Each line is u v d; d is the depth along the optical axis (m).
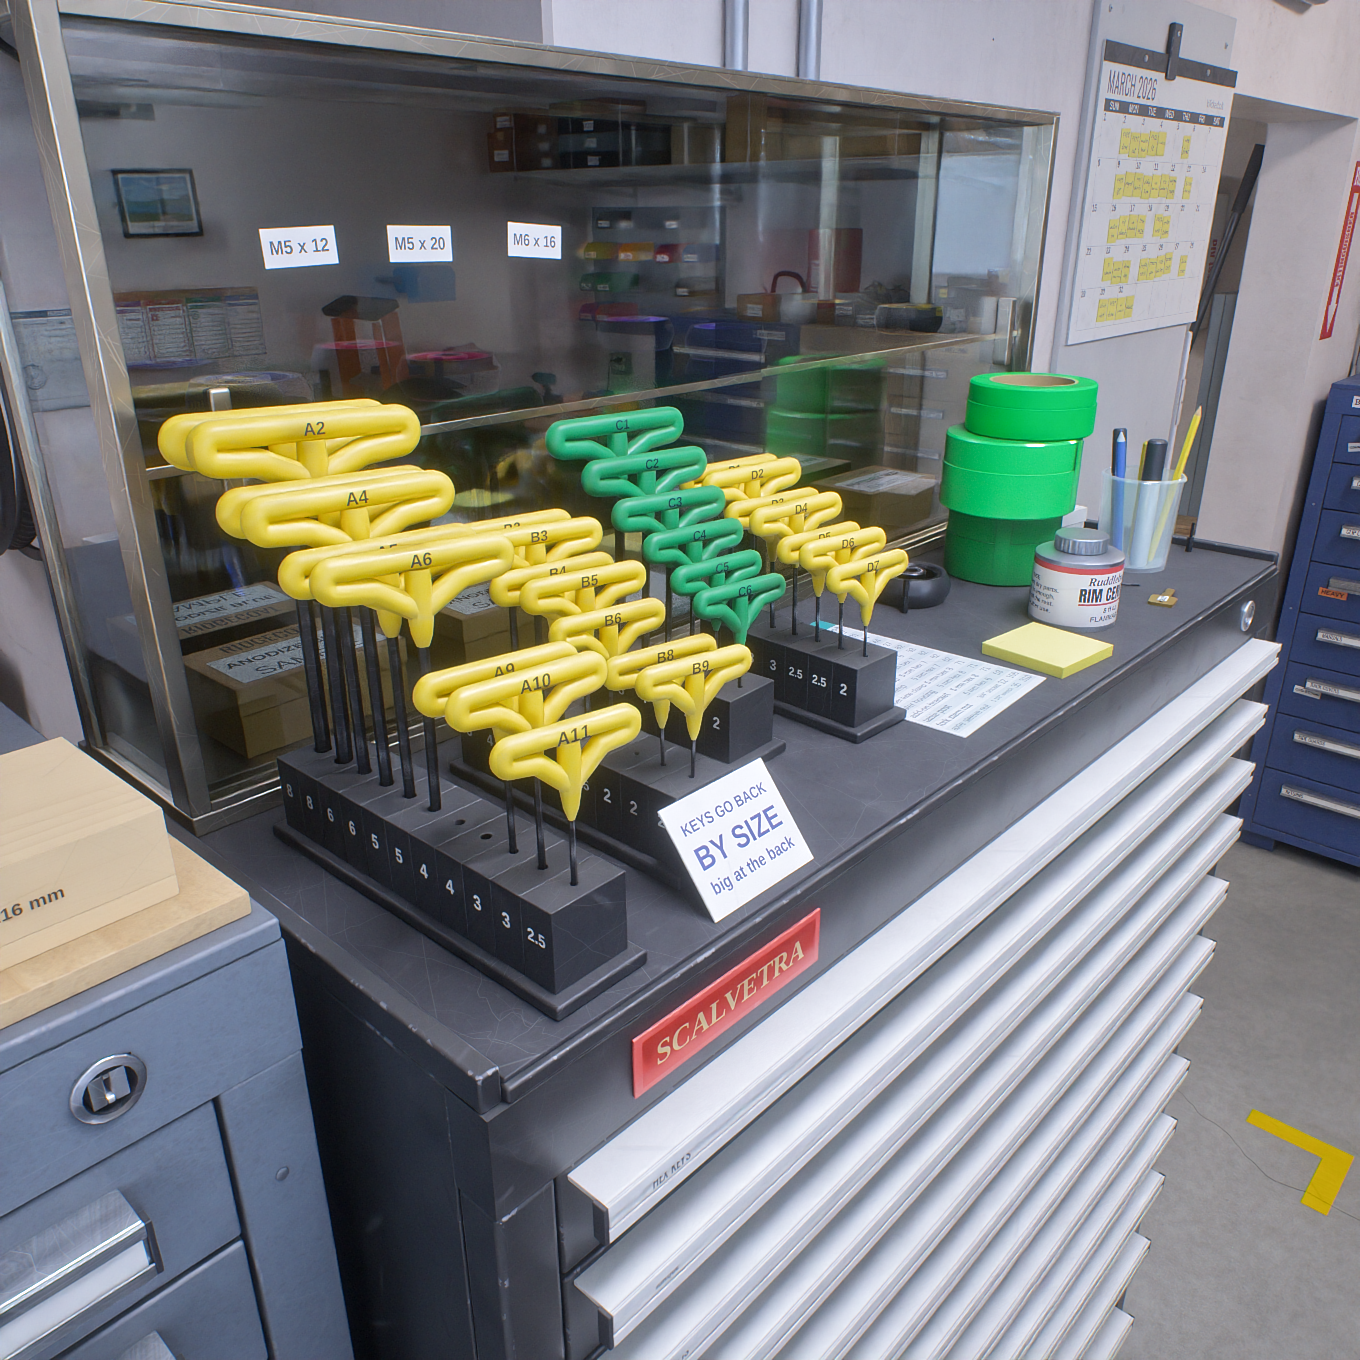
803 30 1.163
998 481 1.045
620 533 0.764
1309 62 2.304
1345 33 2.419
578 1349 0.572
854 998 0.643
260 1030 0.517
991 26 1.432
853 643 0.807
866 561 0.752
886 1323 0.862
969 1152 0.913
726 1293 0.624
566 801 0.497
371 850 0.596
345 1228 0.633
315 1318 0.592
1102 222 1.769
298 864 0.634
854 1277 0.806
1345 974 2.869
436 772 0.577
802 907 0.619
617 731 0.501
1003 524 1.076
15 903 0.451
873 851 0.665
